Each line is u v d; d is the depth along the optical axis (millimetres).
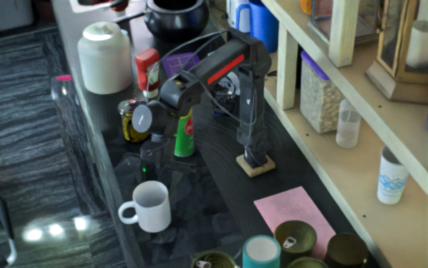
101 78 2083
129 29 2466
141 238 1624
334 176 1723
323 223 1650
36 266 2559
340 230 1634
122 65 2087
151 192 1459
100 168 1838
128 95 2119
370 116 1409
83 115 2063
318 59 1608
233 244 1606
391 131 1332
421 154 1263
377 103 1400
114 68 2071
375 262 1546
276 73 2118
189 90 1402
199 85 1417
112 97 2112
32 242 2663
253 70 1555
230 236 1626
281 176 1799
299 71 1964
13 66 3761
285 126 1967
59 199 2869
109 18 2541
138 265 1555
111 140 1935
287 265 1520
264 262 1334
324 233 1623
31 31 3993
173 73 2210
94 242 2664
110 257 2599
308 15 1718
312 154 1805
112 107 2069
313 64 1760
